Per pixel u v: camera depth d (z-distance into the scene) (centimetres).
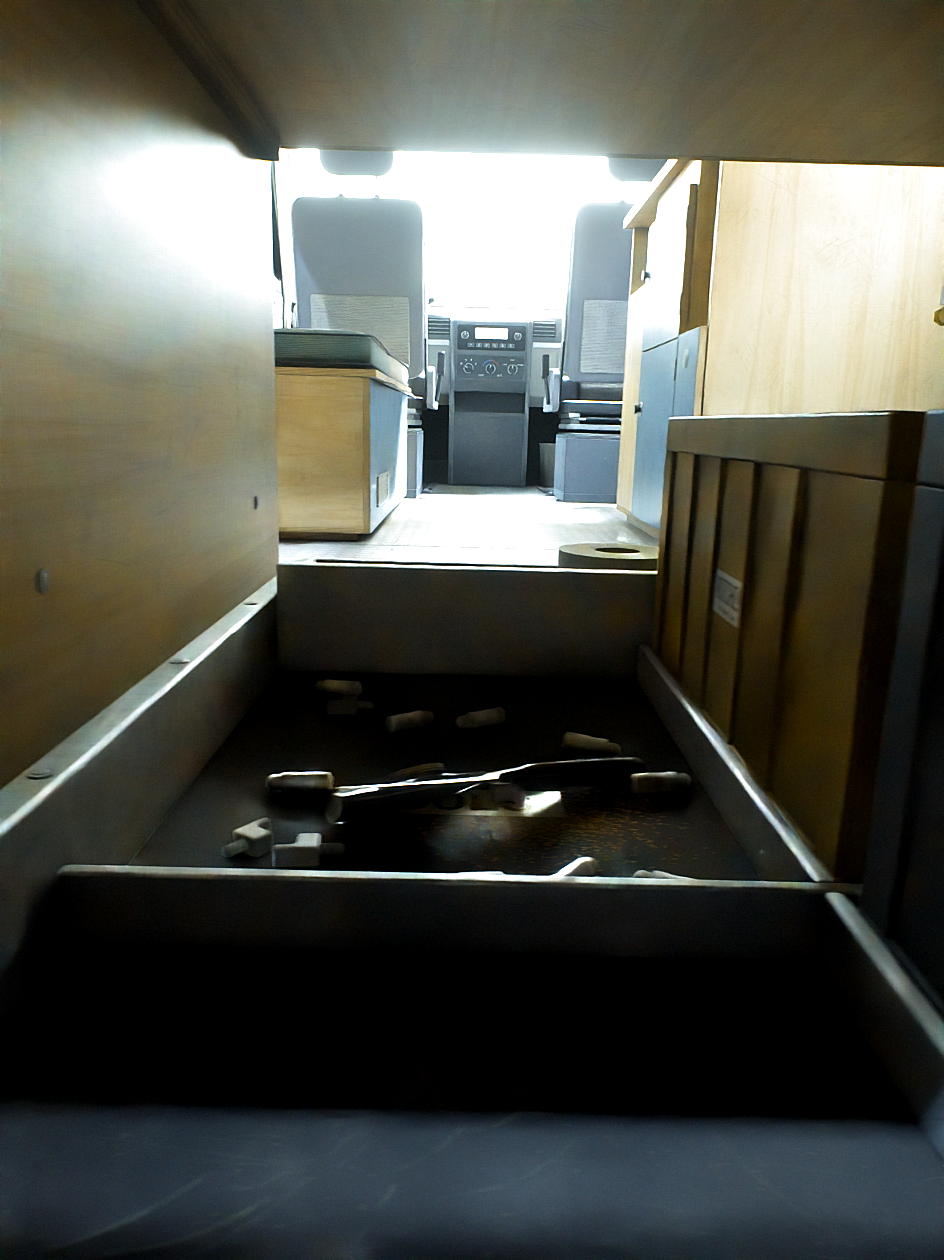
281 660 78.0
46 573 43.5
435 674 78.3
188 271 64.2
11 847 32.7
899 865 33.0
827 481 40.8
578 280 310.2
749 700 51.2
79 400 47.0
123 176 52.0
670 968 36.7
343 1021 33.0
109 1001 33.7
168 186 59.6
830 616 40.1
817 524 41.8
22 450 41.1
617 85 69.2
